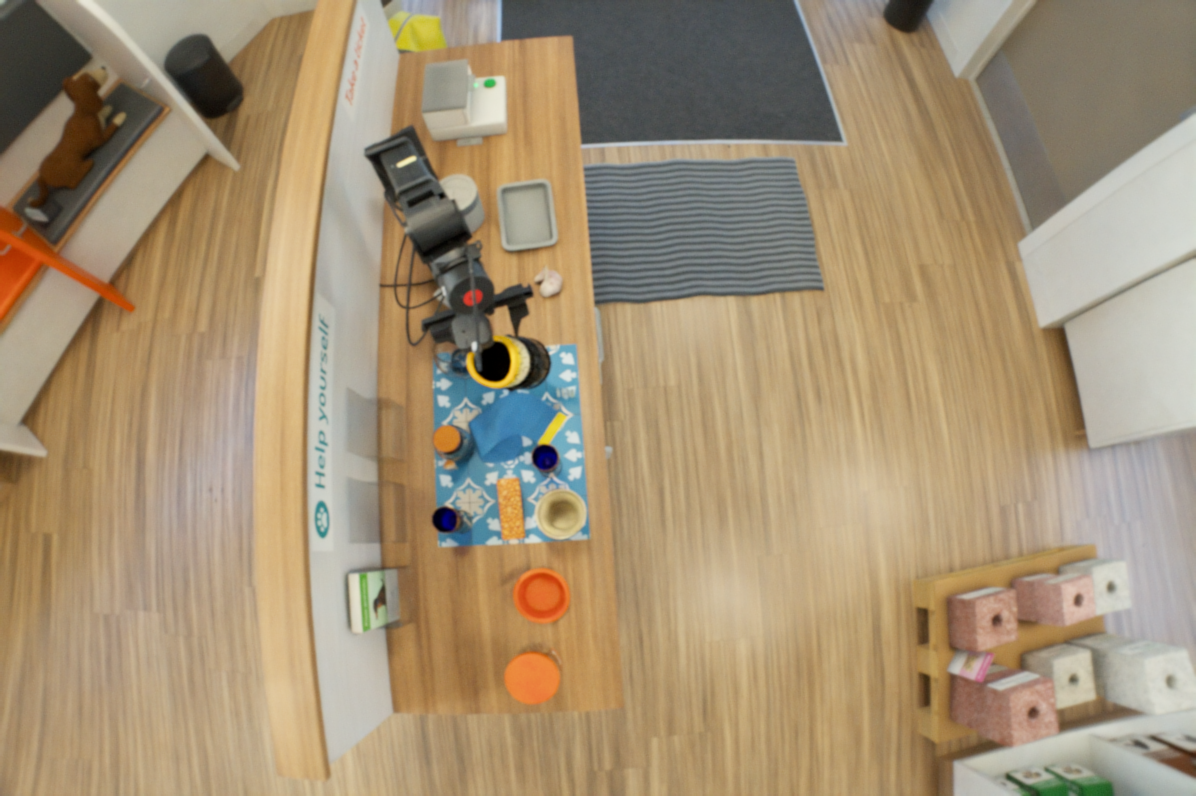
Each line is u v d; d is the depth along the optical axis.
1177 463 2.110
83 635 1.960
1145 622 1.956
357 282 1.182
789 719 1.925
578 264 1.334
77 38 1.867
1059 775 1.604
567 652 1.152
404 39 2.185
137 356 2.235
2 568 2.016
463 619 1.167
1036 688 1.456
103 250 2.131
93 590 2.005
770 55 2.550
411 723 1.927
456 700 1.128
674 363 2.217
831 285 2.288
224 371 2.217
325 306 1.010
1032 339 2.241
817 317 2.258
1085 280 1.943
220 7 2.343
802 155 2.424
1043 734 1.422
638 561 2.061
